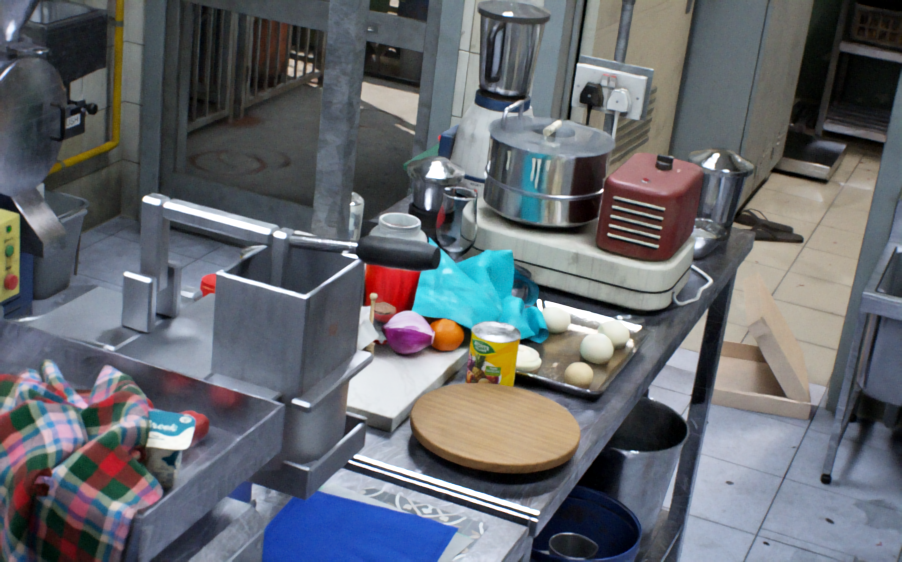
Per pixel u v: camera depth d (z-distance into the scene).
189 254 5.039
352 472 2.141
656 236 2.707
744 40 5.467
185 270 4.913
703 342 3.325
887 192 4.219
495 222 2.844
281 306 1.653
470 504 2.135
